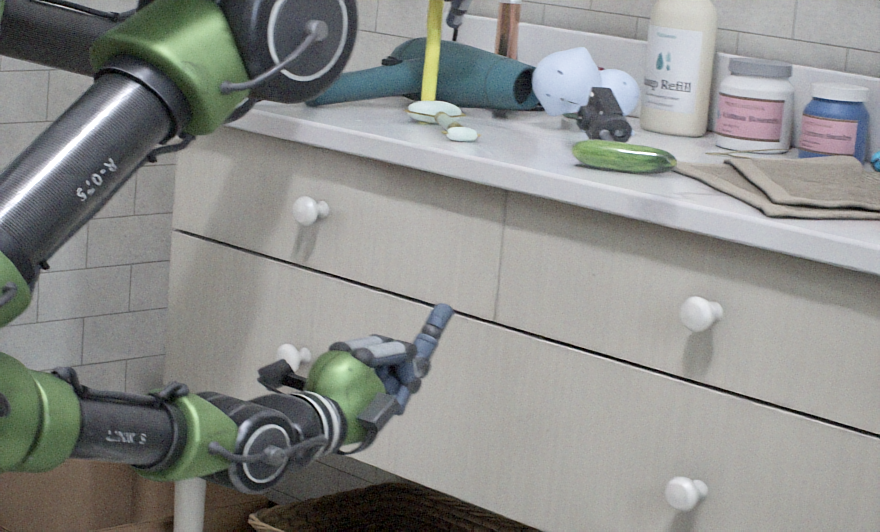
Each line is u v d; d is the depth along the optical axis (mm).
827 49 2173
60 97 2636
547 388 1922
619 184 1820
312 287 2159
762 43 2236
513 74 2205
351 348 1597
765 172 1902
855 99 2054
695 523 1804
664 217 1763
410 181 2031
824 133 2058
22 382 1276
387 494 2567
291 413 1521
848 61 2154
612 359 1864
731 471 1768
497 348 1965
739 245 1737
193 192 2296
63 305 2719
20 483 2682
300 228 2164
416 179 2024
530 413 1942
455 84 2252
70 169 1280
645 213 1778
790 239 1666
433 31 2207
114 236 2752
